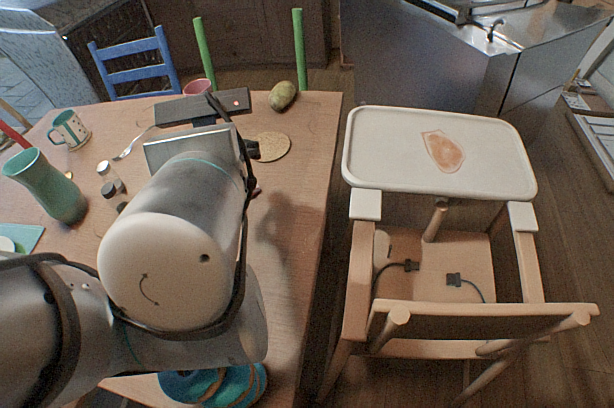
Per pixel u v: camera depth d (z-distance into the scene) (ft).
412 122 2.384
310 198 2.001
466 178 2.018
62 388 0.437
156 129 2.595
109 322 0.603
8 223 2.065
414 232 2.506
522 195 1.842
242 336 0.773
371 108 2.460
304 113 2.519
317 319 3.927
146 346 0.755
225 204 0.775
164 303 0.616
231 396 1.022
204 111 1.171
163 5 6.161
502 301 3.788
